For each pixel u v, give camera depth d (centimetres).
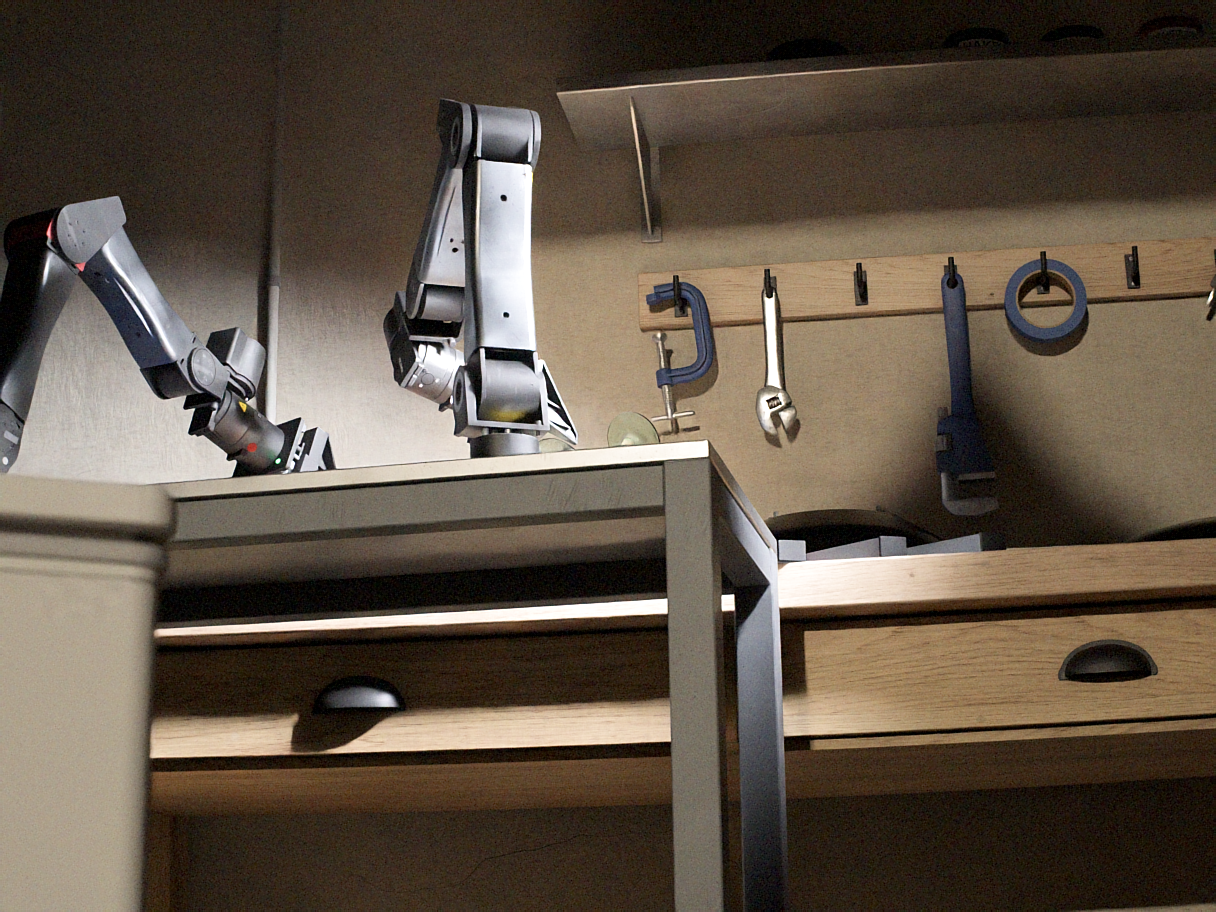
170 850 273.7
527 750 225.7
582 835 276.5
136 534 58.6
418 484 172.6
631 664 220.3
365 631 221.0
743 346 290.0
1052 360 282.5
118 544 57.5
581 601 204.2
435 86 307.6
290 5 315.1
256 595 210.3
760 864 192.0
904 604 212.3
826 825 271.7
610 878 274.5
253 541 176.8
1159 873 263.2
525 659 222.3
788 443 285.5
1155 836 264.5
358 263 302.3
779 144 296.6
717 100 283.9
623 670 220.3
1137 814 265.6
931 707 214.2
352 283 301.7
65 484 56.7
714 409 288.3
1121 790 266.7
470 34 308.9
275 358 299.0
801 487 283.7
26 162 315.8
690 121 290.6
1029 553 210.9
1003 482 279.4
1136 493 276.1
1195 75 276.3
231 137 311.0
